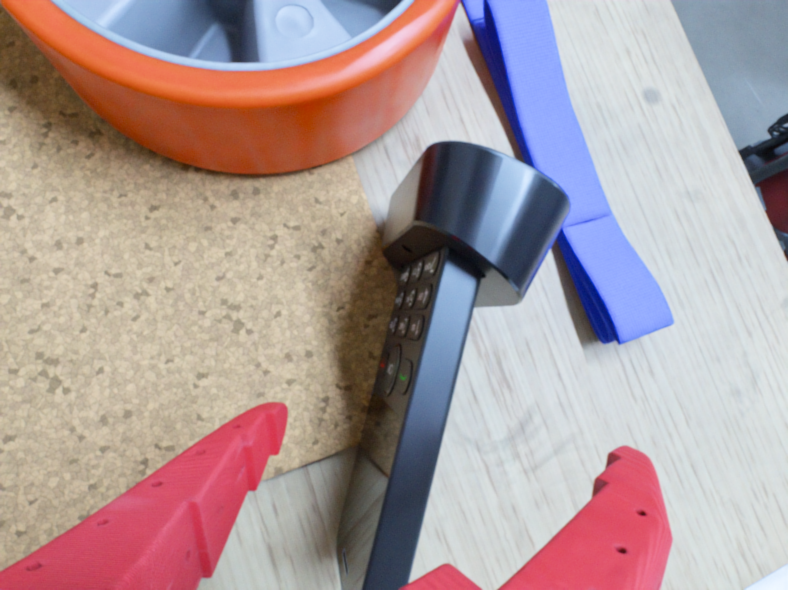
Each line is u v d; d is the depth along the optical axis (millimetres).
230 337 181
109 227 182
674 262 215
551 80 208
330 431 181
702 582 194
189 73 138
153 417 173
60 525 164
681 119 227
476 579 182
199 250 185
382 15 191
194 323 180
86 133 186
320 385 183
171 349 178
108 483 168
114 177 185
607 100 223
